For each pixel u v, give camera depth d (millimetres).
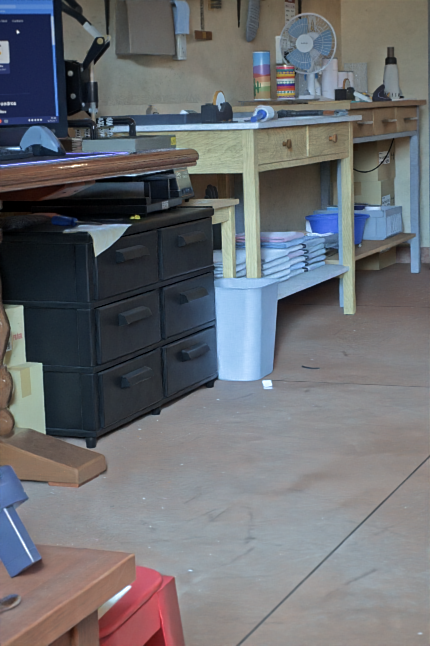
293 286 5310
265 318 4604
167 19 5352
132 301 3908
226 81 6183
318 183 7385
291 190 7001
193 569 2763
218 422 4020
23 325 3734
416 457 3562
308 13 6510
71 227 3863
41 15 3577
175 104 5689
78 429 3778
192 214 4280
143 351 4001
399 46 7569
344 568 2741
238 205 6244
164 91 5589
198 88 5901
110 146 4074
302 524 3032
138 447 3757
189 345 4280
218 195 6056
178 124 4887
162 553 2867
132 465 3572
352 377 4604
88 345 3715
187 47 5785
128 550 2893
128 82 5291
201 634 2425
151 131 4935
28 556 1402
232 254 4787
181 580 2702
